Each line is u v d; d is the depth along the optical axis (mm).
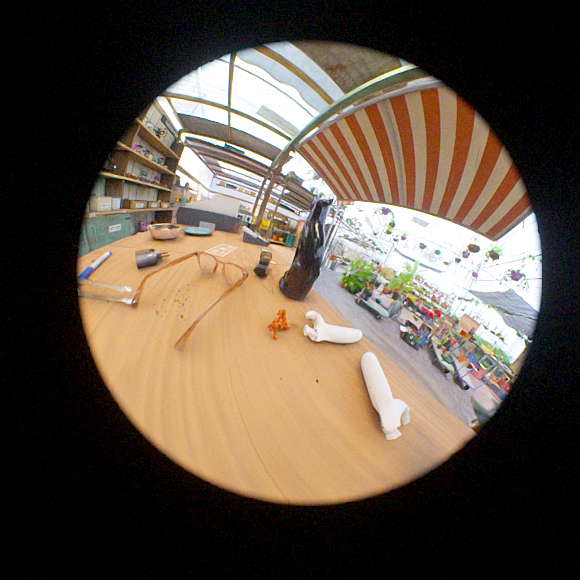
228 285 169
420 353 1227
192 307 92
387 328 1867
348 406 60
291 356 105
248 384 59
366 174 836
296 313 184
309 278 195
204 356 58
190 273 136
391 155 466
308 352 118
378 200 1149
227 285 167
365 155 610
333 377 92
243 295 166
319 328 139
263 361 87
